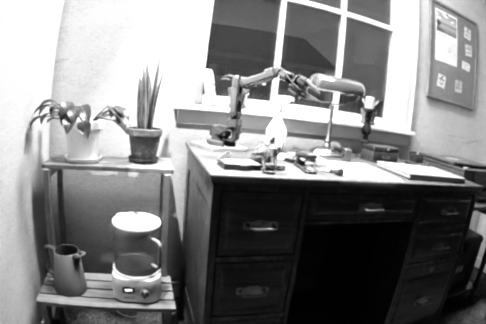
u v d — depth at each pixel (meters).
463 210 1.211
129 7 1.252
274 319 1.063
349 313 1.470
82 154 1.123
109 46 1.271
